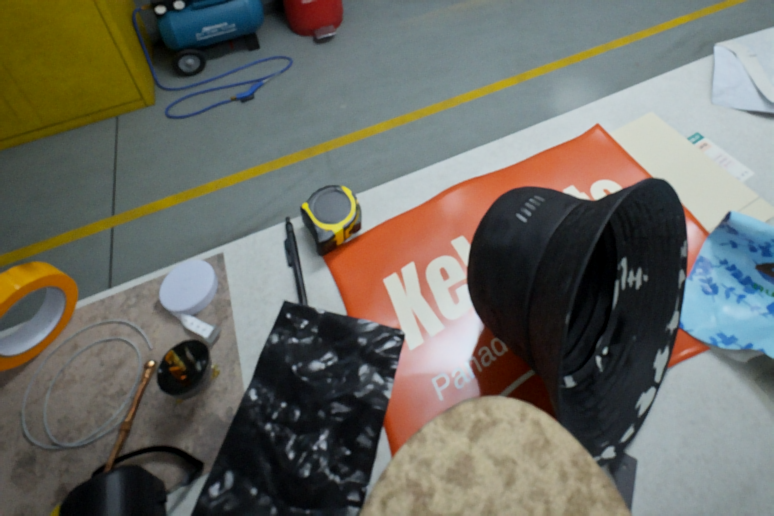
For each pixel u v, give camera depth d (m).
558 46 2.534
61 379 0.619
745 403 0.568
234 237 1.776
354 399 0.581
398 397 0.587
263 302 0.684
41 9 1.923
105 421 0.582
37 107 2.114
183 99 2.354
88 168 2.051
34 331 0.649
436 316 0.659
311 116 2.230
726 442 0.542
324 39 2.671
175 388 0.554
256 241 0.757
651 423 0.558
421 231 0.757
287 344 0.634
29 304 1.618
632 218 0.584
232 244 0.755
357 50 2.584
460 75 2.398
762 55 1.001
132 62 2.181
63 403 0.599
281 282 0.705
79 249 1.764
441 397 0.586
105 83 2.181
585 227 0.468
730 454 0.534
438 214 0.778
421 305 0.671
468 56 2.506
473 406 0.385
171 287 0.684
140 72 2.233
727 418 0.558
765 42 1.040
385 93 2.325
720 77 0.965
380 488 0.352
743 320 0.630
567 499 0.337
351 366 0.611
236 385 0.605
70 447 0.565
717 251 0.704
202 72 2.503
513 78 2.363
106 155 2.102
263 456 0.548
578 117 0.925
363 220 0.778
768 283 0.670
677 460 0.532
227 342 0.644
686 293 0.661
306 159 2.041
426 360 0.618
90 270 1.700
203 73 2.496
